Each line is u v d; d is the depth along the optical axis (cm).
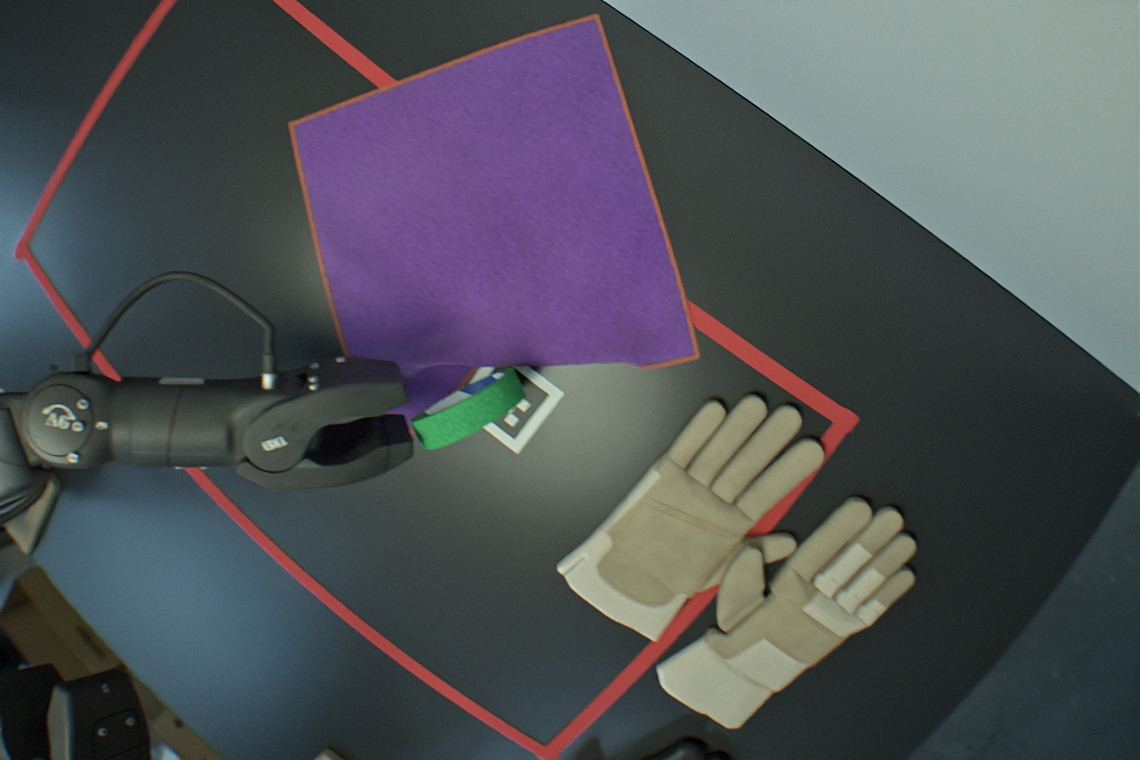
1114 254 28.7
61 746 17.7
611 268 50.4
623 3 51.2
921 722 42.1
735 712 42.1
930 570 45.0
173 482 48.1
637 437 48.2
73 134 54.5
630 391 48.9
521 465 48.1
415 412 48.9
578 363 48.5
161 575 46.4
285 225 52.1
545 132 52.5
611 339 48.7
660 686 44.1
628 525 45.0
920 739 41.7
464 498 47.7
